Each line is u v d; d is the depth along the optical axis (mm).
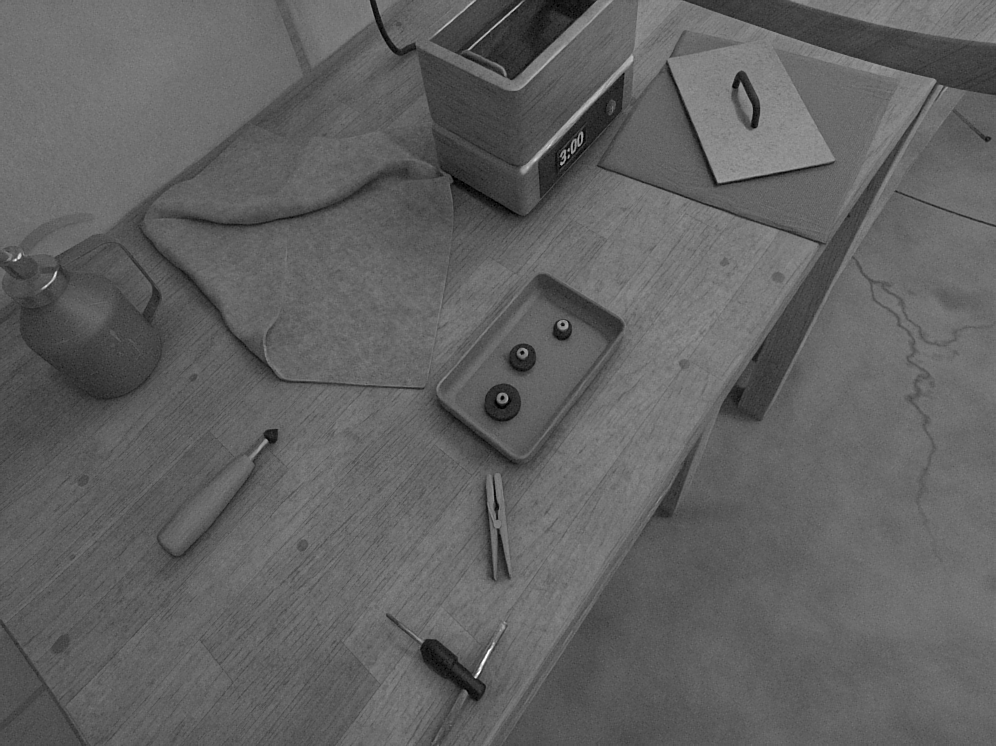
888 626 1234
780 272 553
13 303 626
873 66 667
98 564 488
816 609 1261
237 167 695
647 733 1187
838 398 1475
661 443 487
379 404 531
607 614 1297
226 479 491
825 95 653
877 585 1271
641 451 486
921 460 1384
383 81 746
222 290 592
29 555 498
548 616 434
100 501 515
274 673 435
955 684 1182
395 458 505
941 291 1585
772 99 649
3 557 500
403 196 642
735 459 1429
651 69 705
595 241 593
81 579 484
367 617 447
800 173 605
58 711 946
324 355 559
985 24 671
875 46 708
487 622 437
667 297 553
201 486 512
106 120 610
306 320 581
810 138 617
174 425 543
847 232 990
